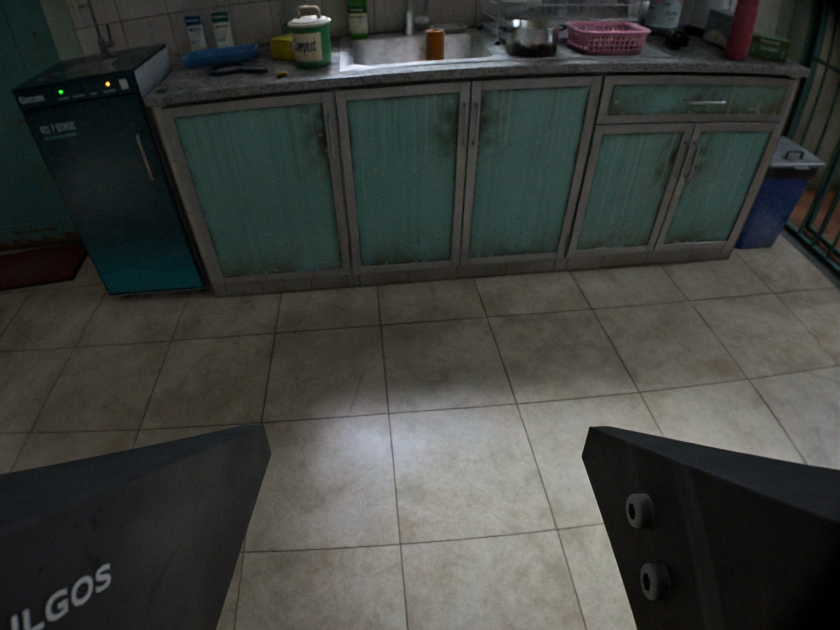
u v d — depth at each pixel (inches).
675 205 68.36
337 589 43.09
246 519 4.20
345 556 45.45
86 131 59.11
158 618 2.66
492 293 73.90
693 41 63.34
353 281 76.48
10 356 70.09
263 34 71.96
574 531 45.45
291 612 41.69
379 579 43.57
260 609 41.99
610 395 57.71
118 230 68.97
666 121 59.90
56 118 57.69
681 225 70.92
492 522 46.98
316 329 70.36
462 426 55.97
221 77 59.19
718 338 63.18
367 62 70.87
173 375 65.22
